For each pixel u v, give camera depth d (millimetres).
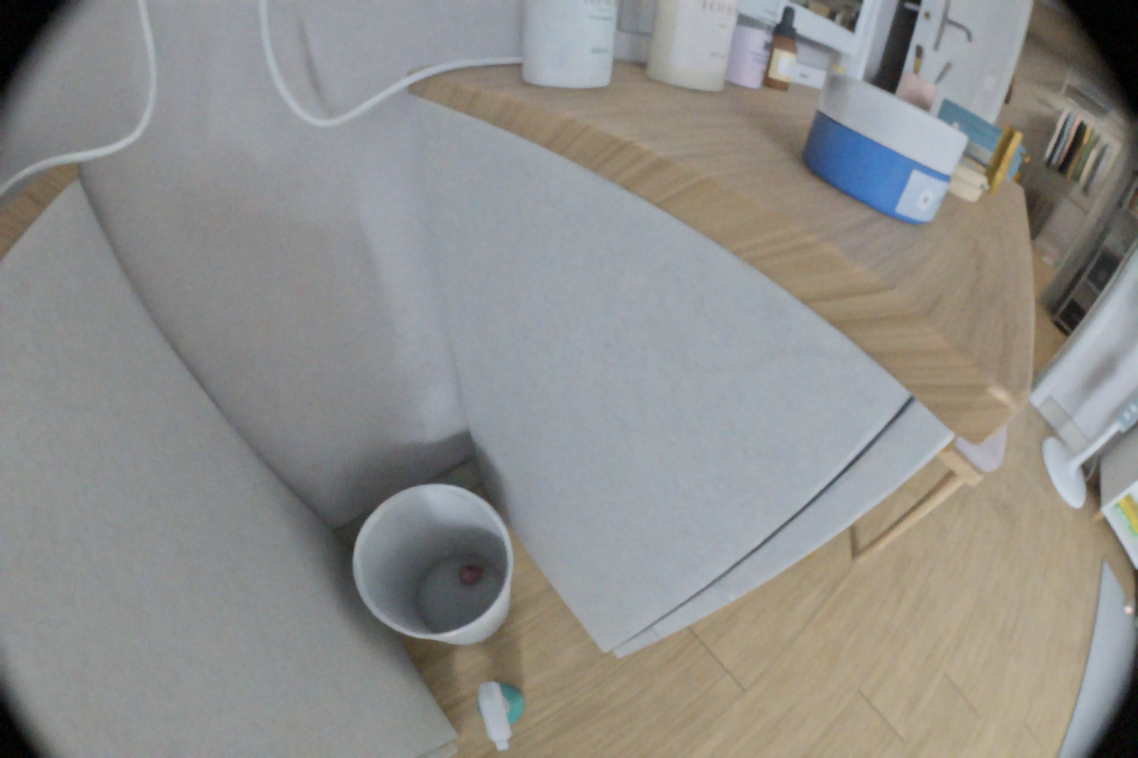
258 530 339
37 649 50
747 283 141
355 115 240
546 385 336
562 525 483
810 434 144
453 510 617
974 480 467
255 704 170
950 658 585
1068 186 2014
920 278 99
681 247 159
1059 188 2016
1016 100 2081
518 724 572
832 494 147
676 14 199
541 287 271
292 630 289
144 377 225
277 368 419
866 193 125
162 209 234
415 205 400
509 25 308
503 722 407
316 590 409
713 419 189
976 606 651
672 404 211
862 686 584
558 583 676
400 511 577
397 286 455
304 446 518
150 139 191
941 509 830
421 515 614
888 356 98
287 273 359
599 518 371
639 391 231
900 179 114
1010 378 74
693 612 299
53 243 123
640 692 613
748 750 534
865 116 108
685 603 307
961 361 79
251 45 197
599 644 653
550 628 684
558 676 630
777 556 190
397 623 477
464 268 376
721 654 654
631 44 302
